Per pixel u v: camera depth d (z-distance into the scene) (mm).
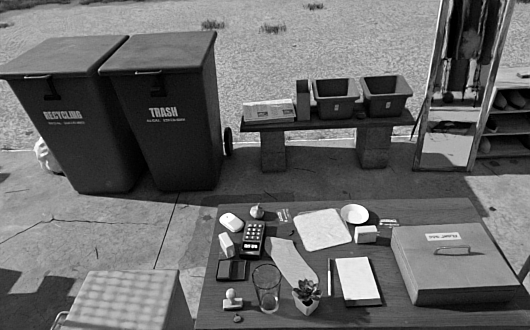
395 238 1250
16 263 2325
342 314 1112
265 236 1376
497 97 2693
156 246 2372
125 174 2705
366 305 1124
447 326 1067
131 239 2434
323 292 1175
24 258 2354
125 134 2658
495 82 2606
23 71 2150
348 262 1252
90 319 1395
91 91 2243
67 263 2302
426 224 1384
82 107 2313
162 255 2309
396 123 2635
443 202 1473
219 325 1105
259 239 1329
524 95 2818
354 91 2624
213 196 2733
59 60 2263
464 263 1131
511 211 2449
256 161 3062
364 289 1166
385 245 1314
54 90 2191
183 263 2251
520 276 1512
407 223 1393
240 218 1460
